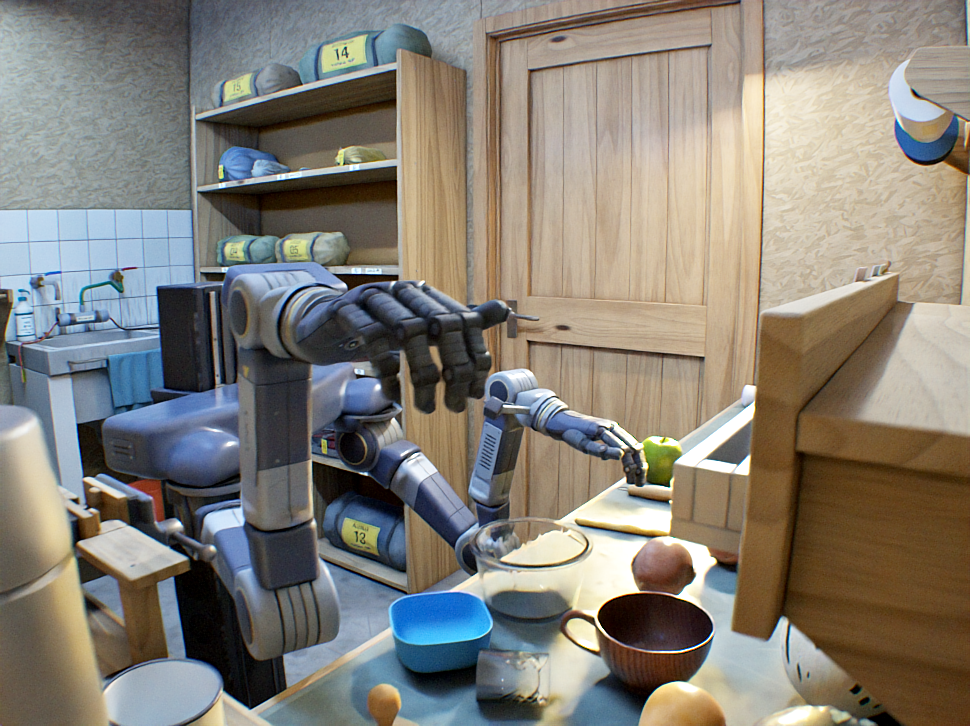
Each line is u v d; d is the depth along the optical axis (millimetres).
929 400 297
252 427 599
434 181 2344
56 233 2983
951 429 246
